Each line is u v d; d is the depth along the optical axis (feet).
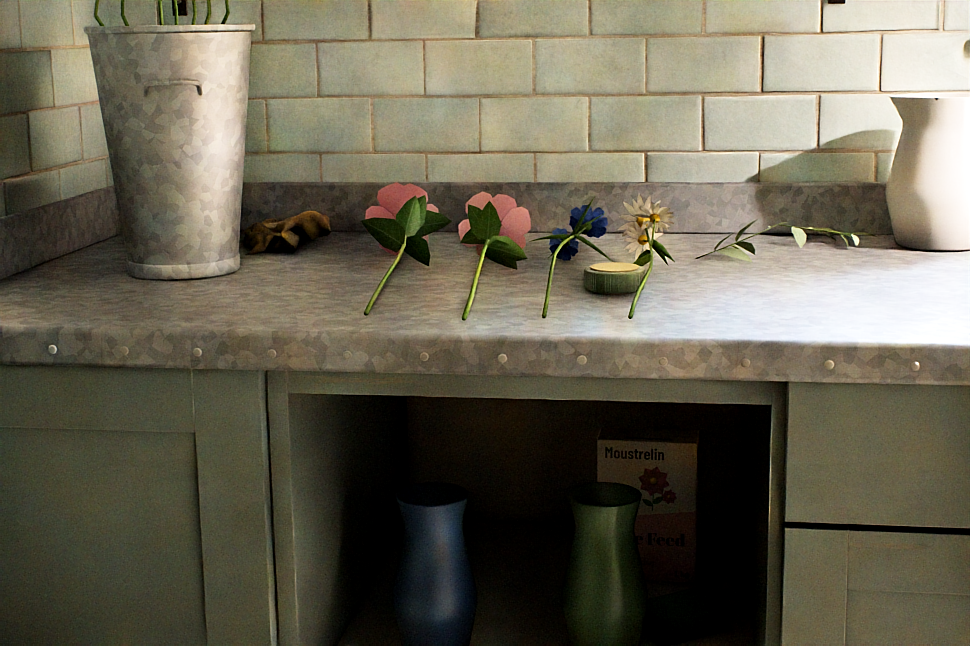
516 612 5.626
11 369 4.737
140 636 4.885
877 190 6.129
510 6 6.285
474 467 6.633
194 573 4.807
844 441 4.352
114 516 4.812
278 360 4.480
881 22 6.059
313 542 5.016
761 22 6.136
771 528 4.509
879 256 5.637
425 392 4.598
